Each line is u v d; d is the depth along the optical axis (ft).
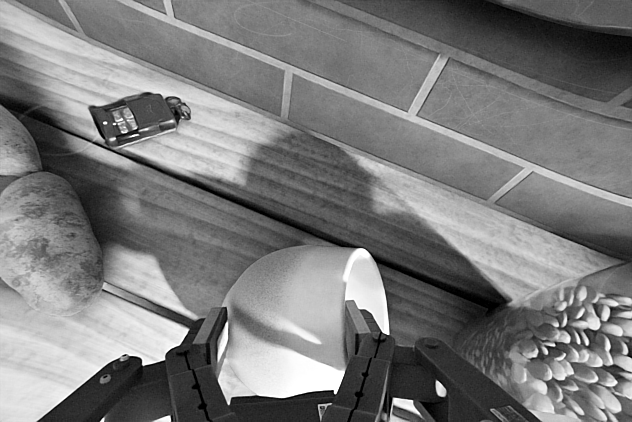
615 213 0.945
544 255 0.969
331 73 0.895
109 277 0.741
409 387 0.395
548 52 0.678
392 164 1.092
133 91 0.995
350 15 0.755
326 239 0.918
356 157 1.023
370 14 0.738
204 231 0.828
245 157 0.953
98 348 0.673
